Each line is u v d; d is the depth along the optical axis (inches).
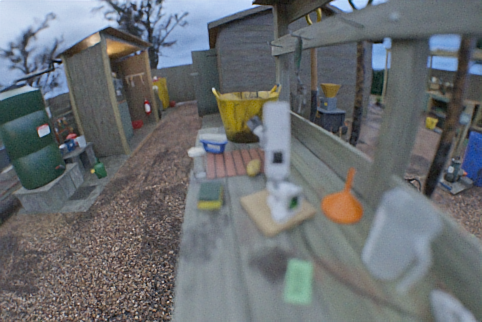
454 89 10.41
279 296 11.85
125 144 127.19
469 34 5.50
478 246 6.85
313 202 20.86
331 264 13.59
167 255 53.53
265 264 14.42
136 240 58.83
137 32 501.02
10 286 34.12
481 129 136.45
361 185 20.48
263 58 141.84
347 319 9.43
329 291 11.57
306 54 143.35
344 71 153.02
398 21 10.16
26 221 64.05
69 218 68.26
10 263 41.58
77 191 88.04
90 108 113.05
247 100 32.70
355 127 27.28
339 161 24.77
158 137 160.69
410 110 12.80
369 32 13.62
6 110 49.76
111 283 43.39
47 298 34.79
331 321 9.61
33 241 53.31
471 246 7.32
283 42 34.32
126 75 183.91
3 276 36.18
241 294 12.26
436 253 10.21
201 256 15.55
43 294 35.38
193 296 12.20
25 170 62.44
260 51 139.04
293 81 153.14
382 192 16.85
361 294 10.76
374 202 18.14
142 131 185.96
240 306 11.43
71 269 45.38
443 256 9.51
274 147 18.17
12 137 54.74
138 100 198.91
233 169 28.89
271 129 17.60
